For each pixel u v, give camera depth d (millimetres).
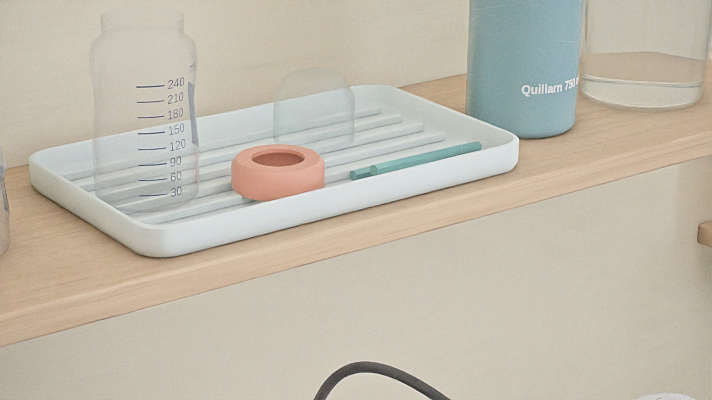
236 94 1258
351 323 1396
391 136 1216
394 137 1218
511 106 1220
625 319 1610
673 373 1680
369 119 1257
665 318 1646
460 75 1383
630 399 1650
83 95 1179
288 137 1196
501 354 1518
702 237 1632
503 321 1507
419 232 1106
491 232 1465
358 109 1260
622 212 1562
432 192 1126
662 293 1632
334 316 1382
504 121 1225
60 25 1152
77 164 1143
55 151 1130
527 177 1156
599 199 1537
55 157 1132
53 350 1225
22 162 1165
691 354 1689
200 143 1181
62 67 1162
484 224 1457
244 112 1216
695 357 1694
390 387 1445
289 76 1283
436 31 1359
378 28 1322
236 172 1085
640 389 1655
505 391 1536
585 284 1560
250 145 1197
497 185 1141
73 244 1030
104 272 991
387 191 1096
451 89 1346
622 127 1262
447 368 1481
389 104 1277
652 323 1636
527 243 1496
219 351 1319
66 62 1163
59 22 1151
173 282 997
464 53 1385
